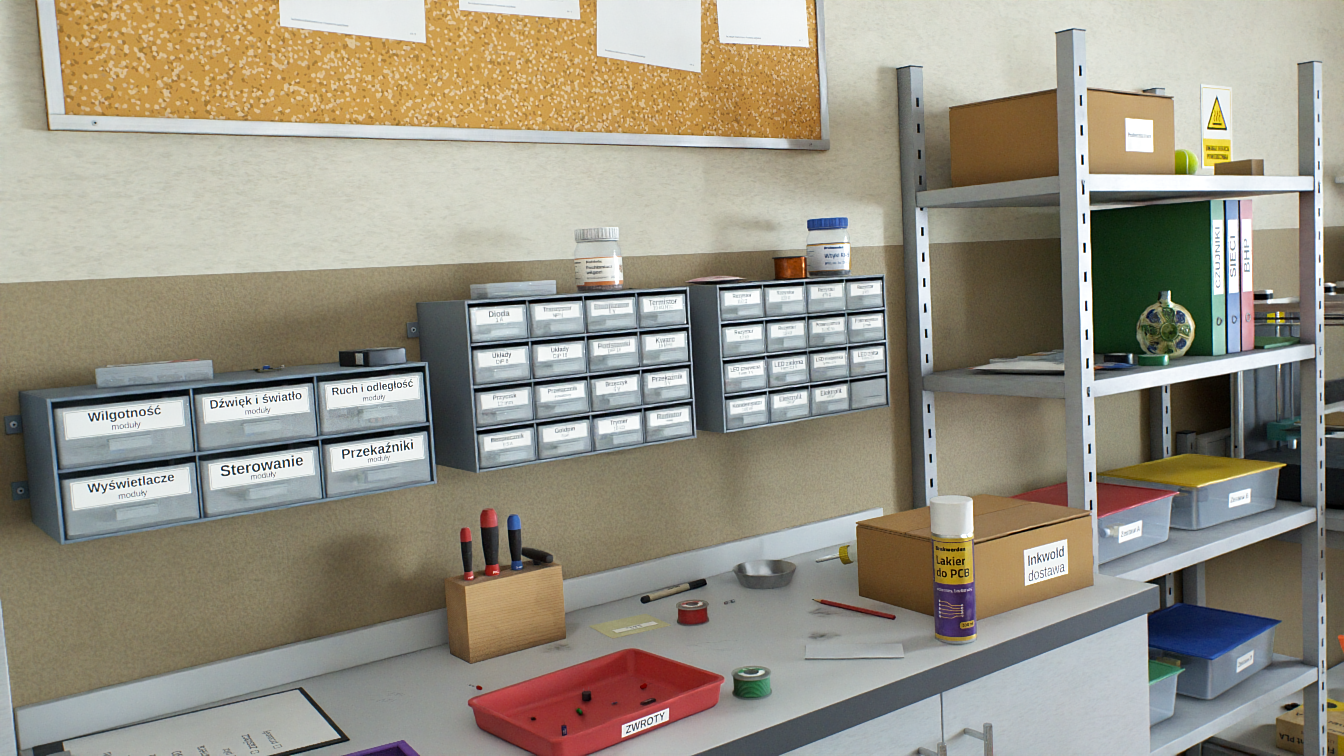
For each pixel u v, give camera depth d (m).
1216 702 2.466
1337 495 2.731
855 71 2.256
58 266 1.446
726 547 2.082
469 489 1.794
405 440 1.530
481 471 1.632
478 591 1.662
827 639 1.682
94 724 1.473
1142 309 2.533
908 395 2.379
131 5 1.474
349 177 1.664
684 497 2.044
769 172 2.135
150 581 1.524
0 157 1.405
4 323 1.414
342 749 1.375
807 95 2.167
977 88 2.473
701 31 2.015
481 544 1.810
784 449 2.181
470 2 1.752
